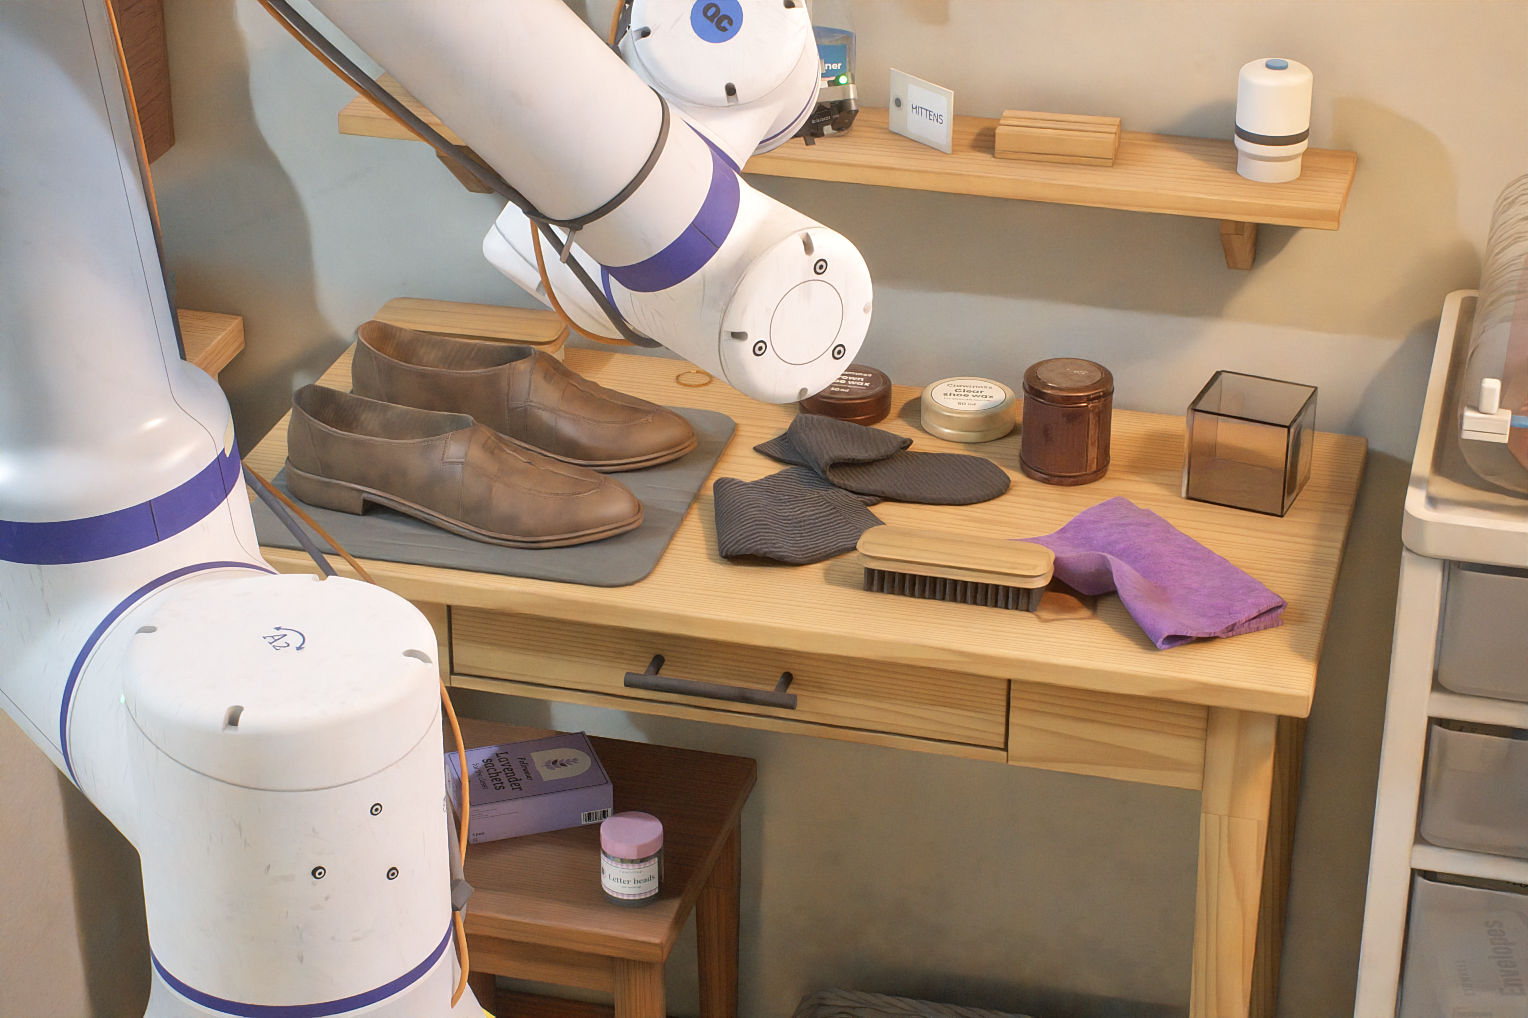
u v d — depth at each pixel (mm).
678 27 1792
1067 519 2376
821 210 2559
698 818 2600
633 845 2456
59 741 1678
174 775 1559
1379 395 2504
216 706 1542
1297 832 2698
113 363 1637
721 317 1678
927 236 2545
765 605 2256
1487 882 2424
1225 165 2392
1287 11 2388
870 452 2434
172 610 1628
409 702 1571
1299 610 2251
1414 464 2153
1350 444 2492
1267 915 2648
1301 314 2491
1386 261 2454
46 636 1685
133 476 1649
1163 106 2446
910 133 2440
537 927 2470
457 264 2668
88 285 1612
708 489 2420
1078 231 2510
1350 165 2393
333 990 1605
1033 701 2241
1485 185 2407
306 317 2729
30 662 1698
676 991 2945
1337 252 2461
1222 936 2283
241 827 1557
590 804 2582
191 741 1543
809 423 2464
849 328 1721
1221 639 2213
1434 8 2358
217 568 1682
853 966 2880
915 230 2546
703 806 2616
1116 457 2471
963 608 2253
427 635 1607
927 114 2418
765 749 2801
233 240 2714
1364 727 2637
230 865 1569
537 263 1708
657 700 2329
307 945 1589
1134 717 2225
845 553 2327
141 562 1670
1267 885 2634
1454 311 2386
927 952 2852
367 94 1603
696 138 1674
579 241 1669
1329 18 2382
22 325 1611
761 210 1706
